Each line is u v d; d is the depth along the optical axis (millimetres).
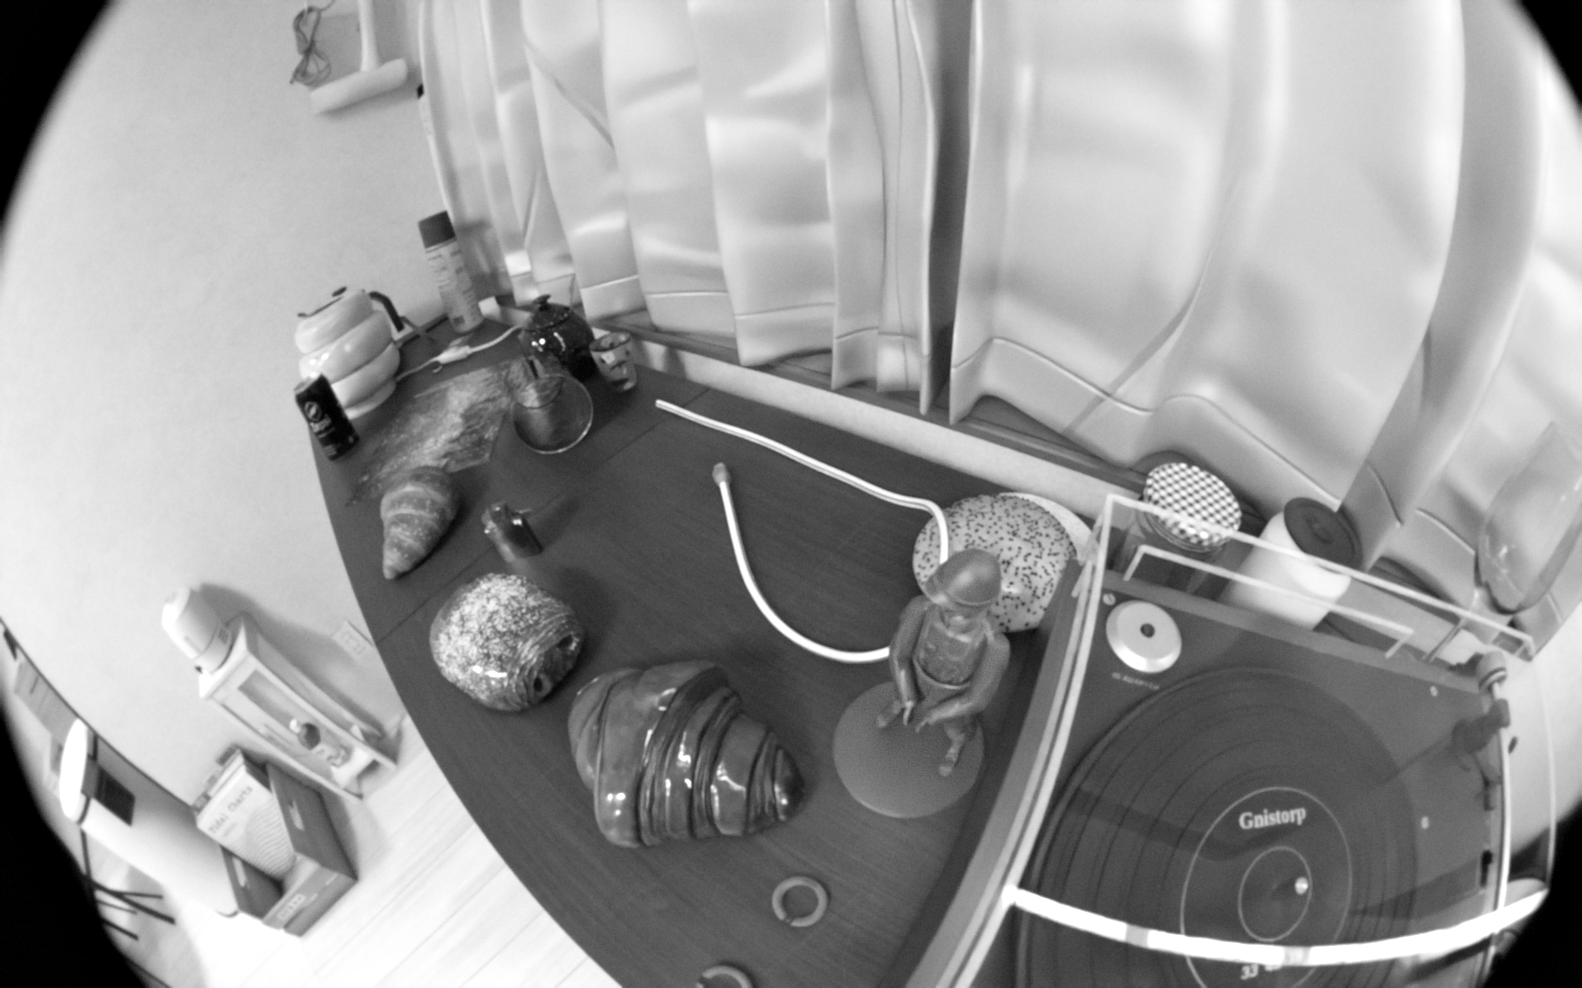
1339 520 192
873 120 334
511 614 269
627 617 323
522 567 361
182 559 498
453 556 373
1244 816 109
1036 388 408
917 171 313
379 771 922
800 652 298
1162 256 262
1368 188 148
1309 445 247
